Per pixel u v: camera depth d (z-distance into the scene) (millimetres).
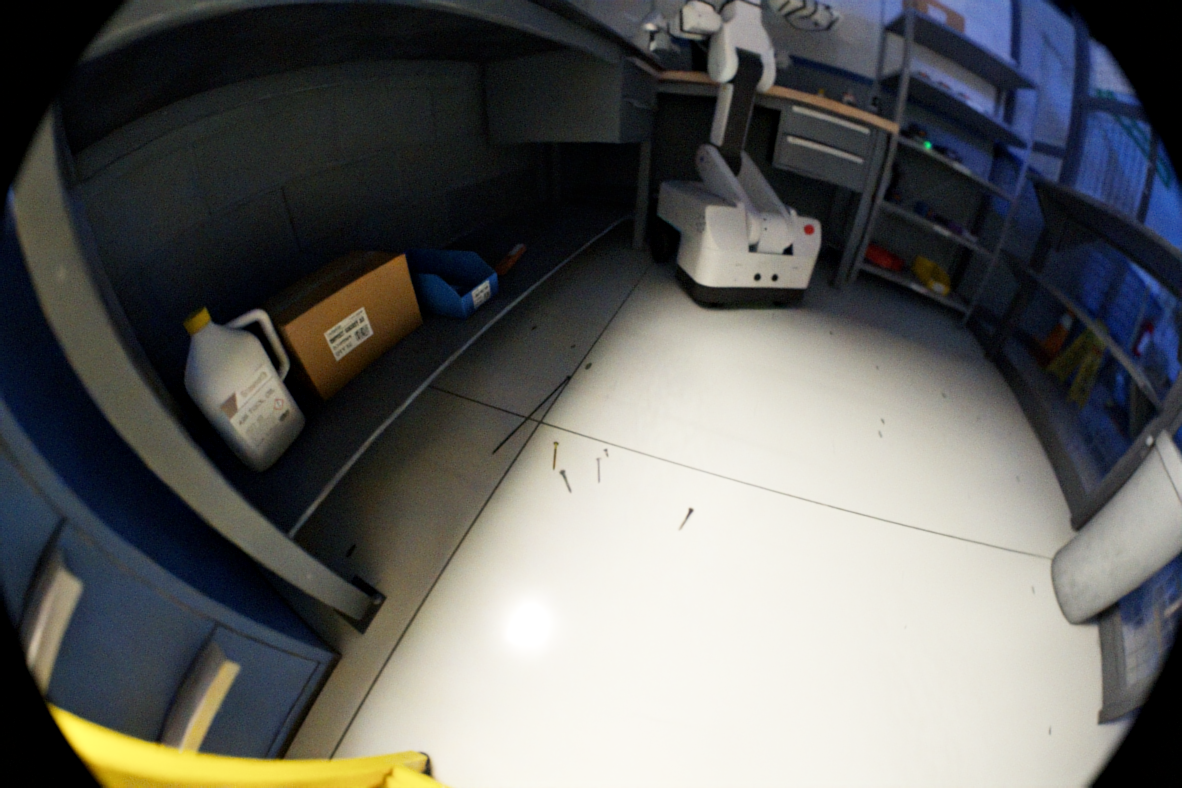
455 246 1169
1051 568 406
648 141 1287
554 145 1567
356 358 622
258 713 215
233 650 206
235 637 213
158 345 384
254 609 276
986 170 986
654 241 1530
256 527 281
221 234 463
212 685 149
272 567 302
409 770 246
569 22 499
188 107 210
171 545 193
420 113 848
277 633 274
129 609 94
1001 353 1083
